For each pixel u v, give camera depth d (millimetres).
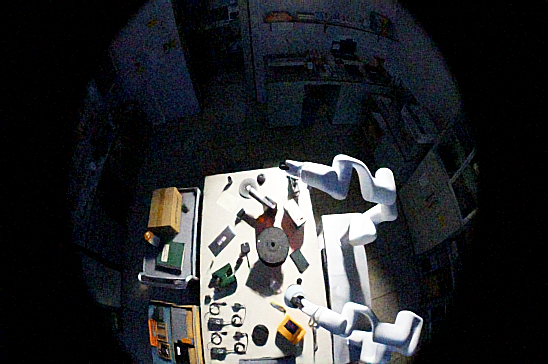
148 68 2059
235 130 2709
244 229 1238
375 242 1885
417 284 1587
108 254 1483
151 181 2350
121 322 1385
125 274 1722
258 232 1226
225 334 925
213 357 846
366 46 2160
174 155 2545
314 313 684
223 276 1048
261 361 824
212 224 1257
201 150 2559
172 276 1046
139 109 2554
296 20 1756
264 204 1183
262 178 1378
